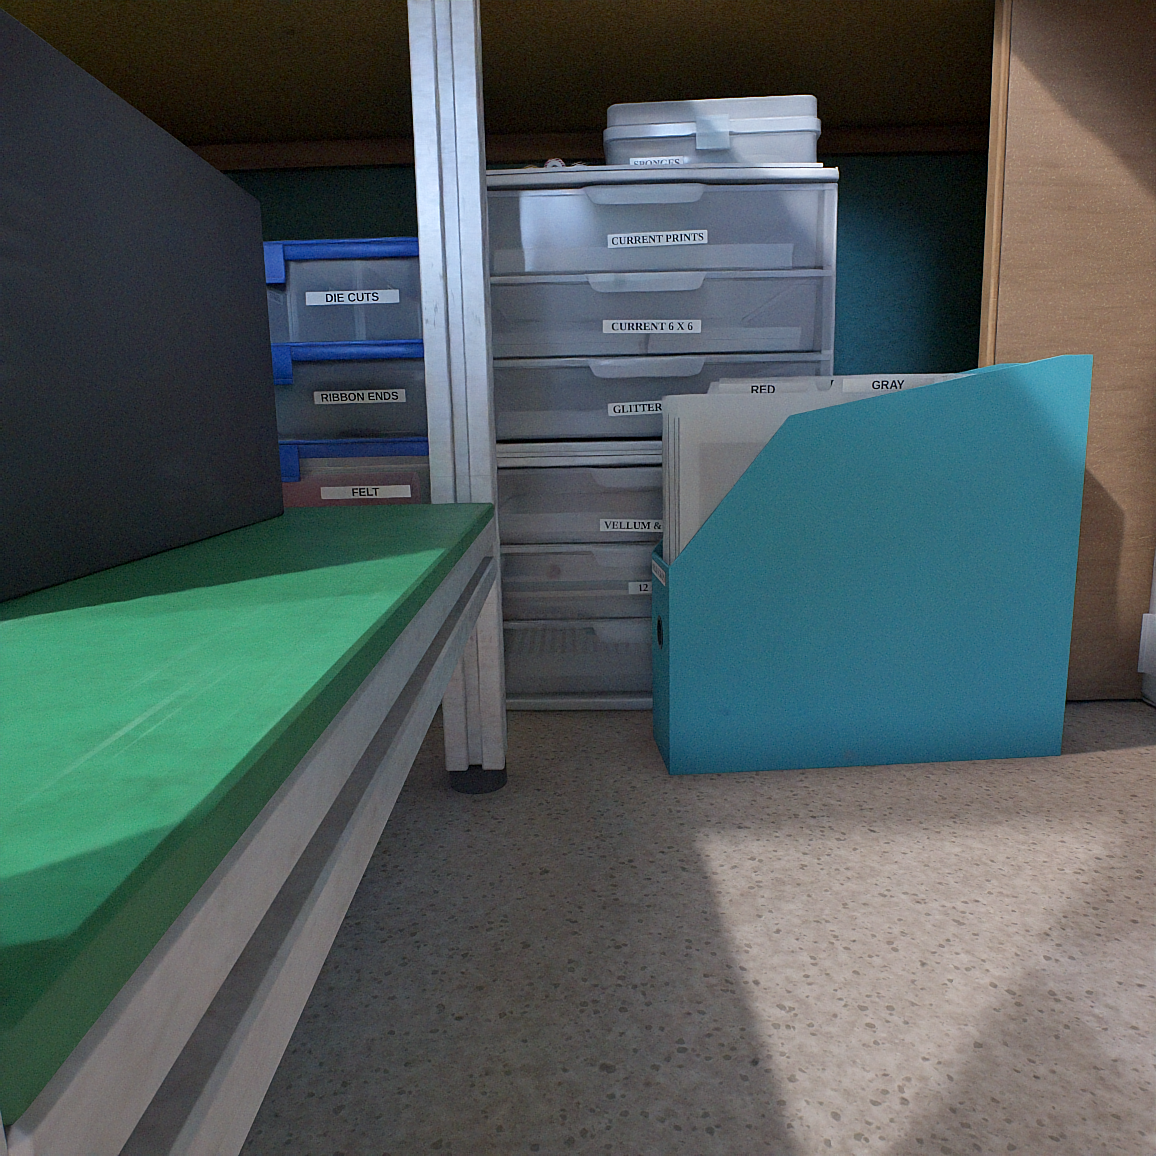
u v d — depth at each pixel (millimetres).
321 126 1217
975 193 1300
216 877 126
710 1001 421
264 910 143
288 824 157
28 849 109
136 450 369
